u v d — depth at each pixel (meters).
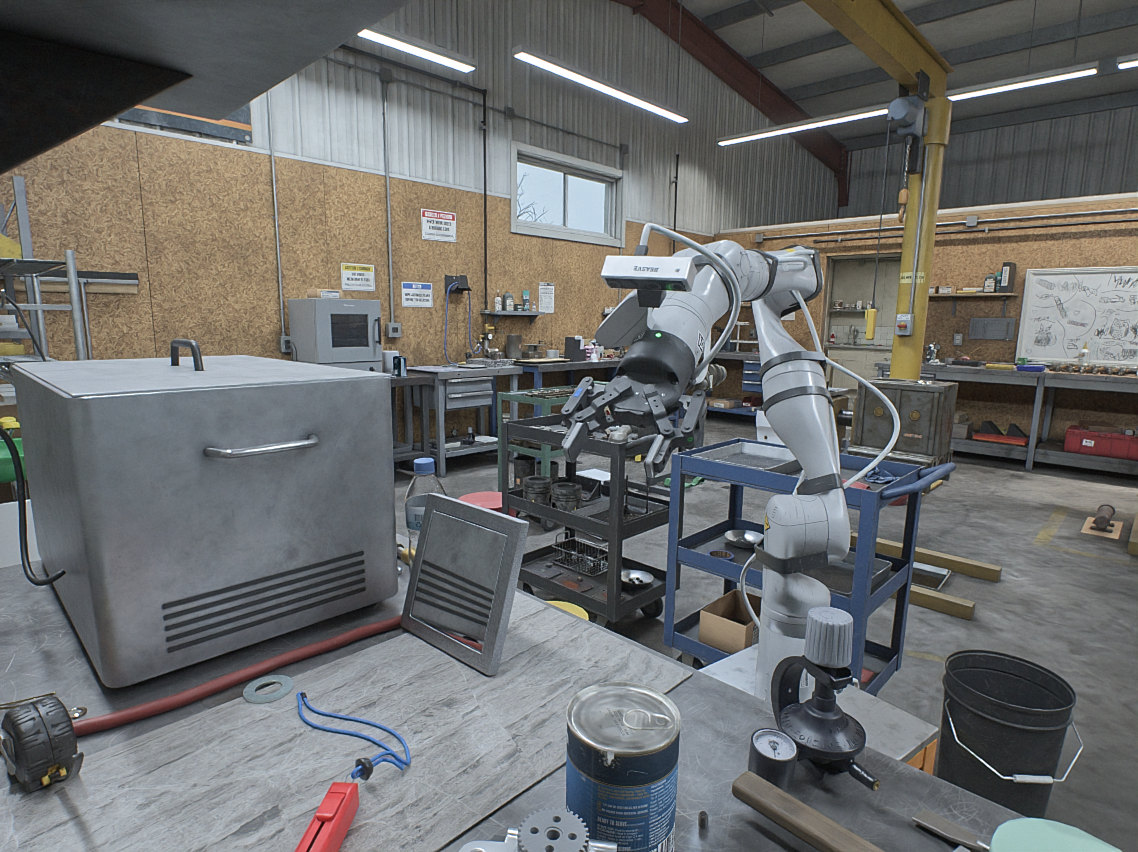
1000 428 6.515
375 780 0.560
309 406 0.775
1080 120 8.949
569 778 0.476
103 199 3.822
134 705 0.665
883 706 0.945
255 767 0.573
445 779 0.563
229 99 0.288
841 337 11.678
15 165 0.223
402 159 5.226
